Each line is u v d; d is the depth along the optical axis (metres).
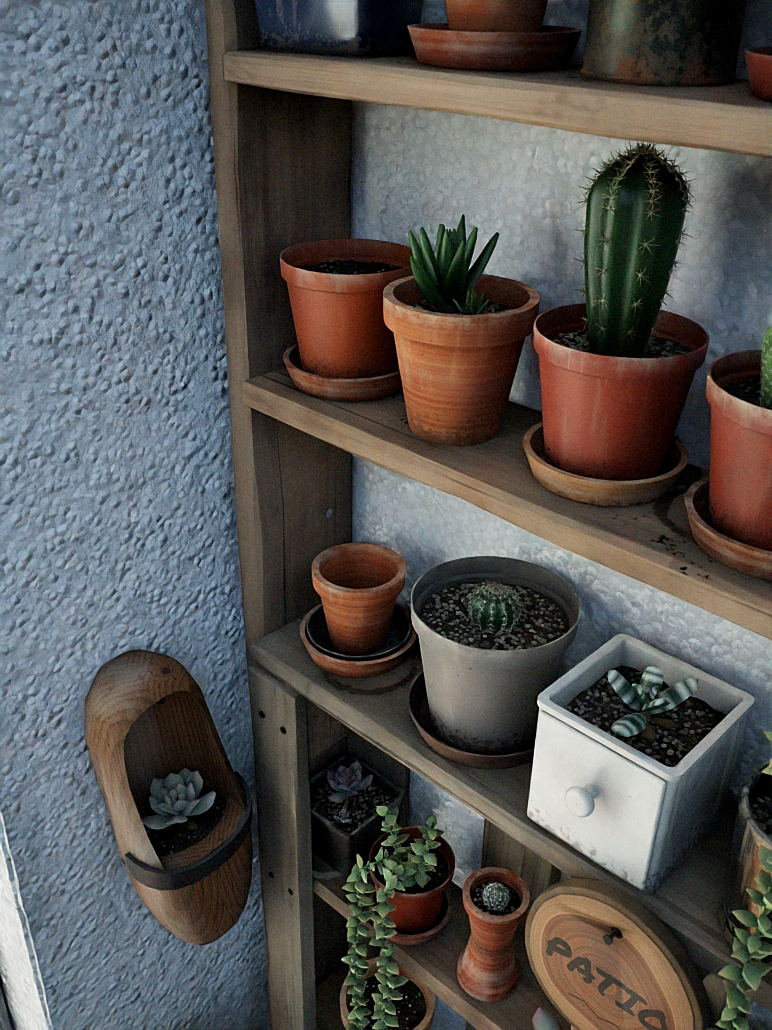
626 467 0.520
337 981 1.047
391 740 0.687
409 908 0.787
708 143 0.395
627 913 0.551
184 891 0.784
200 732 0.790
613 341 0.509
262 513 0.739
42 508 0.665
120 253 0.640
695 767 0.541
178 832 0.804
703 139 0.396
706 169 0.516
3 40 0.543
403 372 0.583
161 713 0.781
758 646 0.593
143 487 0.723
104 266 0.635
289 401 0.648
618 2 0.434
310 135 0.648
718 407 0.451
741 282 0.524
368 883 0.865
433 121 0.629
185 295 0.689
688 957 0.541
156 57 0.611
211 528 0.784
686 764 0.529
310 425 0.638
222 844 0.782
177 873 0.759
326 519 0.795
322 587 0.719
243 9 0.580
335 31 0.534
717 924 0.553
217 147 0.621
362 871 0.775
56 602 0.702
